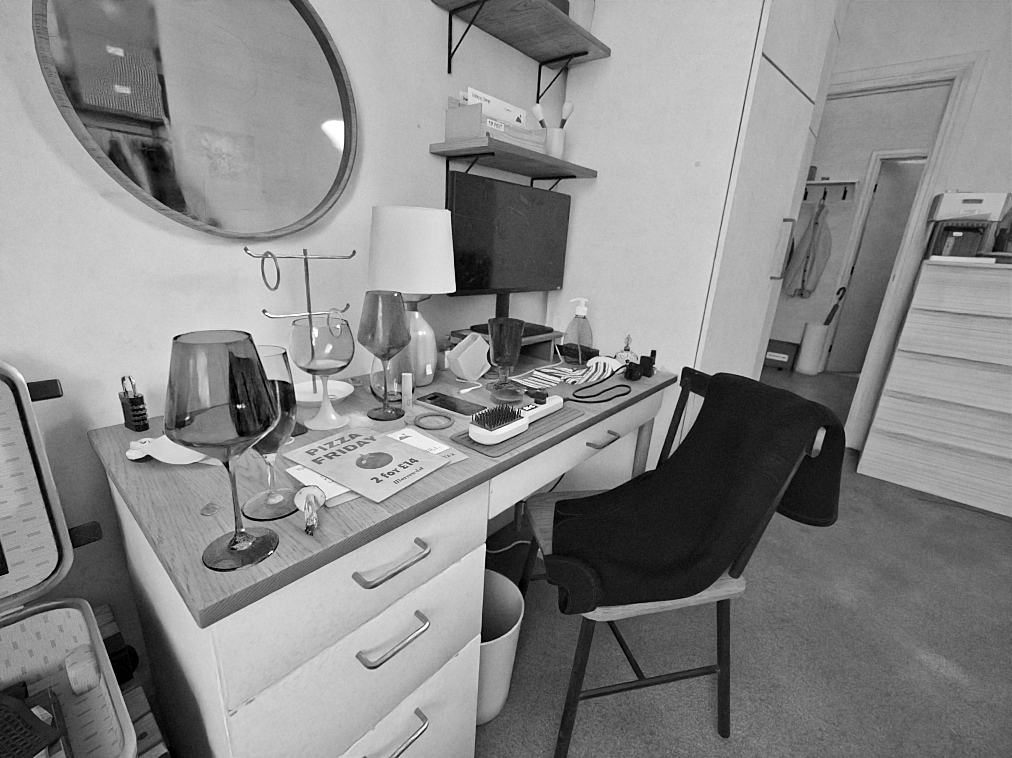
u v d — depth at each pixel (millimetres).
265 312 821
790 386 3998
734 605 1451
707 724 1078
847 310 4432
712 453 985
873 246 4252
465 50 1145
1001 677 1251
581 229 1497
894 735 1079
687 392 1163
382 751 673
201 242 812
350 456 685
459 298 1334
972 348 2044
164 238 771
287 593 483
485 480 690
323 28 853
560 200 1338
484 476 685
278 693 504
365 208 1039
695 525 942
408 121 1070
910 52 2288
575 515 1038
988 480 2090
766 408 886
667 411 1420
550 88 1421
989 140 2171
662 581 851
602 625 1343
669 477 1068
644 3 1243
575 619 1359
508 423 775
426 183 1150
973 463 2113
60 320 697
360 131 987
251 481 613
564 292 1586
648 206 1340
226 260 849
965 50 2168
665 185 1297
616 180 1389
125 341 763
